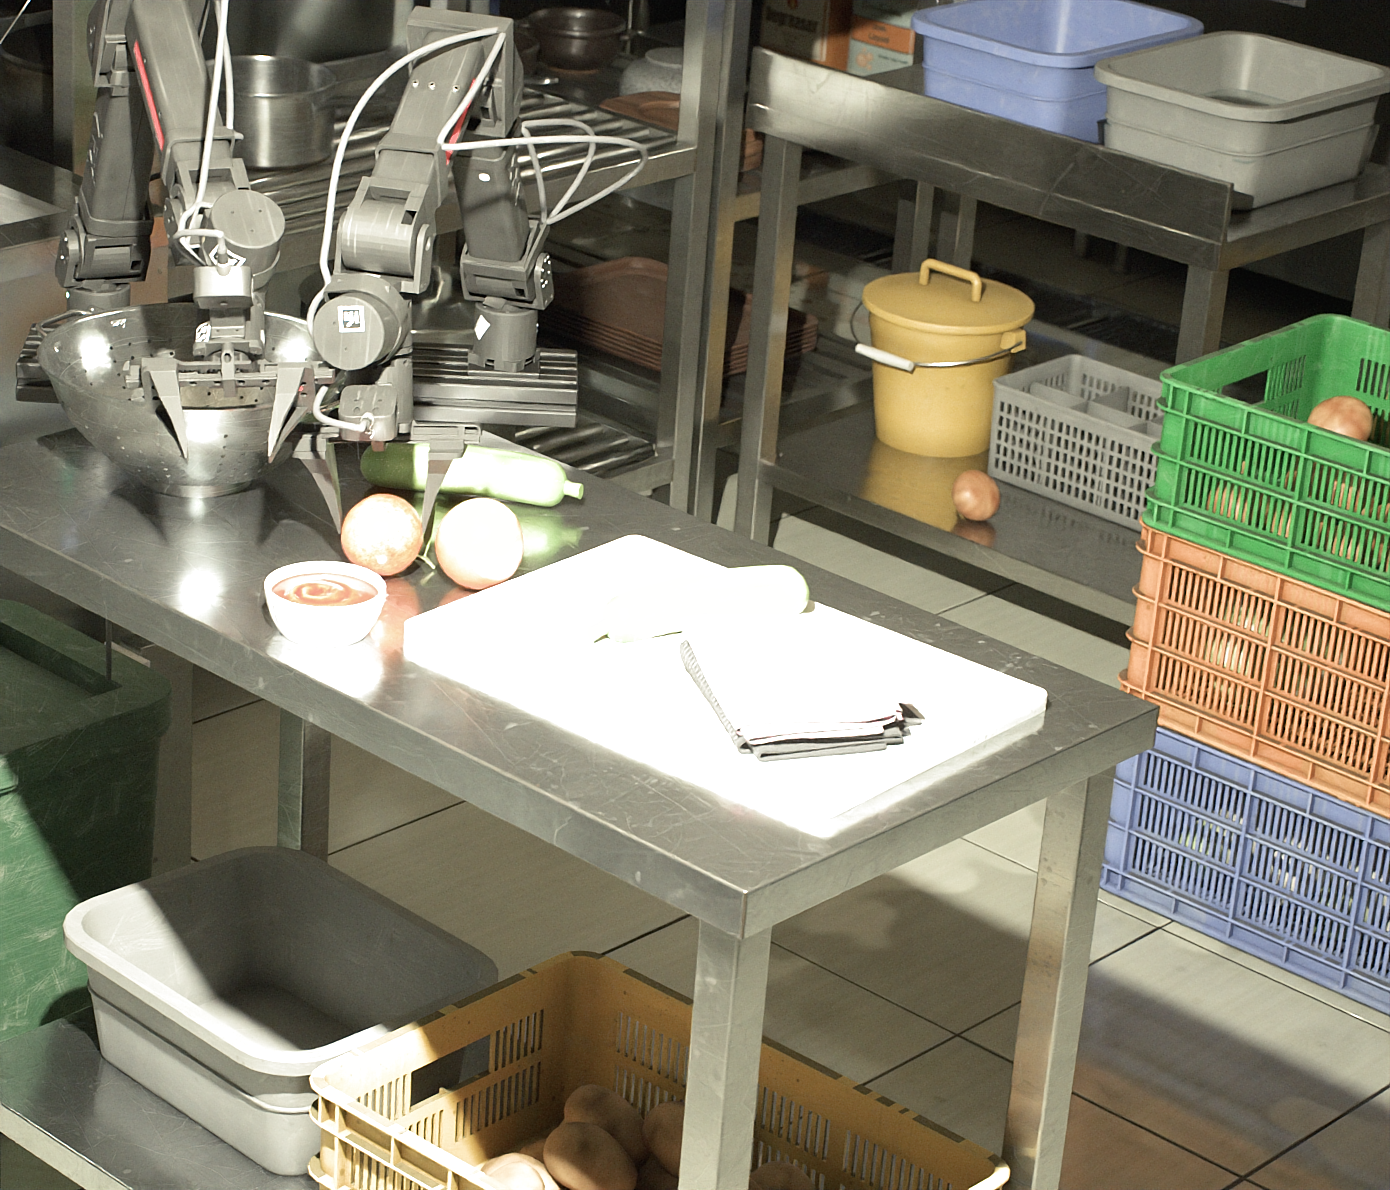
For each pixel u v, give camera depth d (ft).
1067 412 16.216
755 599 9.383
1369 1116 12.679
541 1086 10.802
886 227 22.640
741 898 8.125
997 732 8.990
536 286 10.761
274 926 11.569
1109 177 14.738
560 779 8.603
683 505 16.846
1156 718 9.246
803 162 17.076
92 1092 10.963
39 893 11.687
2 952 11.666
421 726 8.836
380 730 8.916
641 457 16.783
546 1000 10.672
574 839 8.491
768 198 16.237
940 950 13.650
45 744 11.389
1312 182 15.197
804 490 16.572
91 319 10.423
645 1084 10.693
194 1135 10.768
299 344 10.506
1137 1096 12.712
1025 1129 9.724
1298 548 13.091
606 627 9.253
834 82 15.678
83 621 13.150
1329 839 13.386
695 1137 8.567
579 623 9.379
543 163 15.621
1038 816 14.797
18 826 11.494
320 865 11.435
